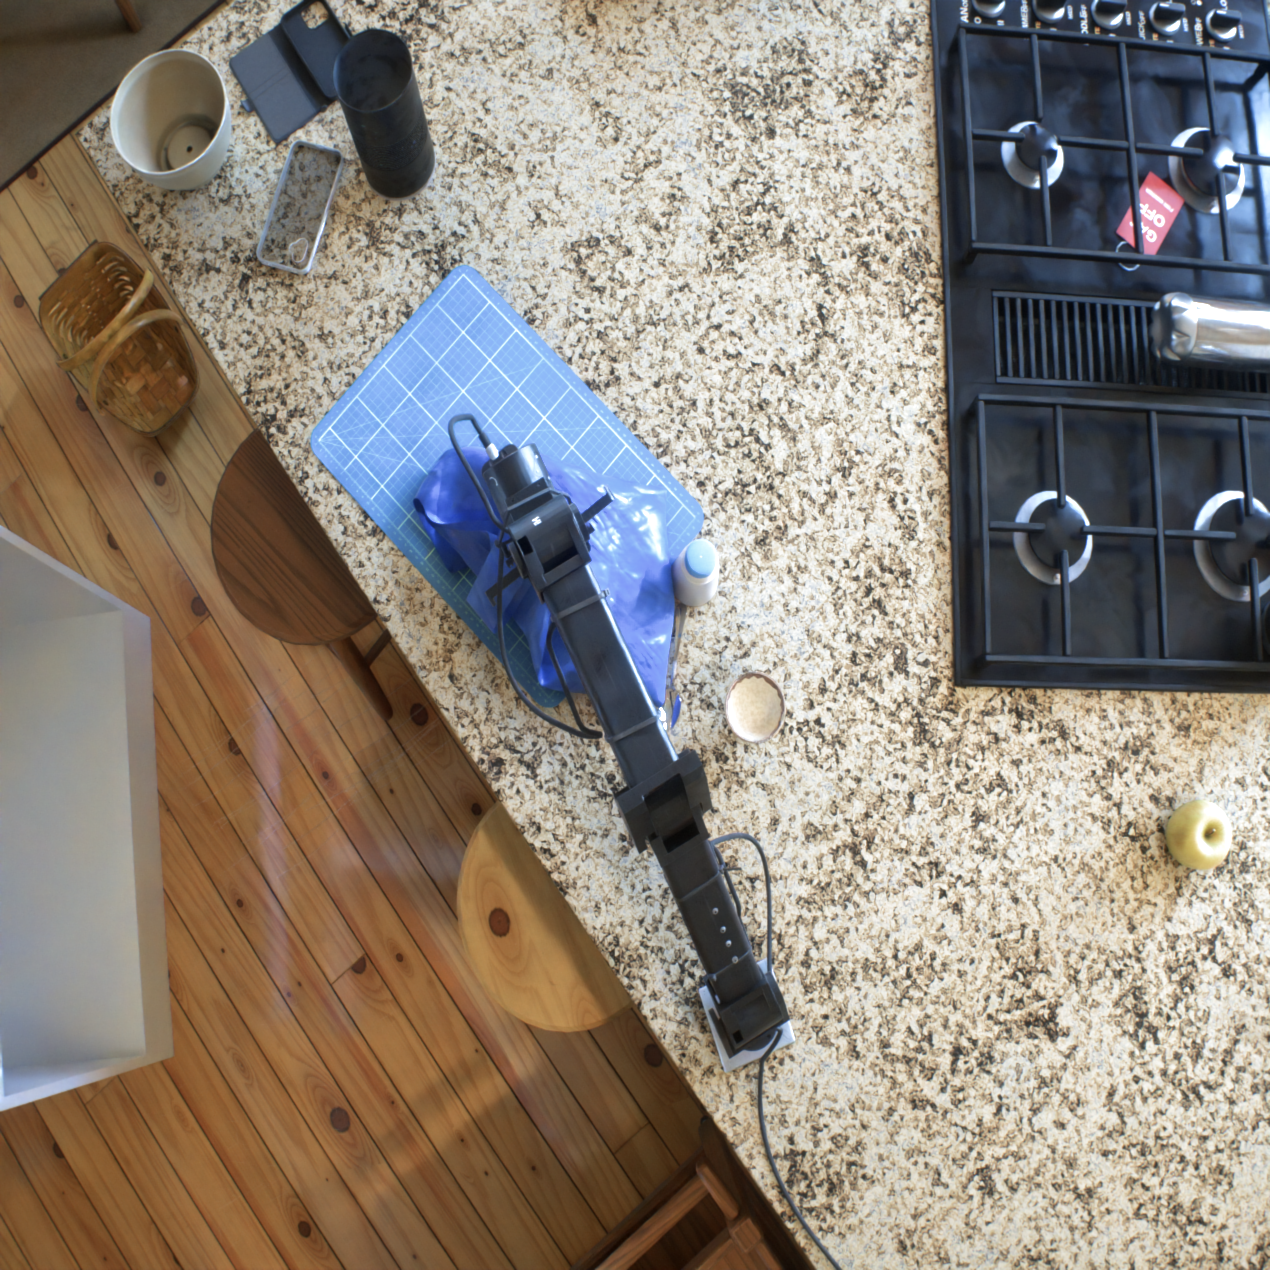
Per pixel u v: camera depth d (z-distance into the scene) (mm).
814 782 1521
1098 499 1570
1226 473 1576
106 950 2237
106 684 2316
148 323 2363
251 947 2383
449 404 1595
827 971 1485
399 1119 2332
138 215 1642
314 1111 2333
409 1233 2298
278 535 1894
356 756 2442
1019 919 1494
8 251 2617
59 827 2273
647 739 1167
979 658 1518
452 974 2376
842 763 1525
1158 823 1512
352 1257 2290
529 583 1481
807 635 1550
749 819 1514
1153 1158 1447
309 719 2454
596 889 1501
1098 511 1567
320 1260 2289
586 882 1502
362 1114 2333
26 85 2675
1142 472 1576
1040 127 1629
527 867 1815
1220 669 1496
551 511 1197
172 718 2454
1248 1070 1463
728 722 1457
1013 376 1671
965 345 1602
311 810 2425
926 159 1654
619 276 1625
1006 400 1545
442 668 1544
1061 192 1638
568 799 1518
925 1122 1456
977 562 1557
